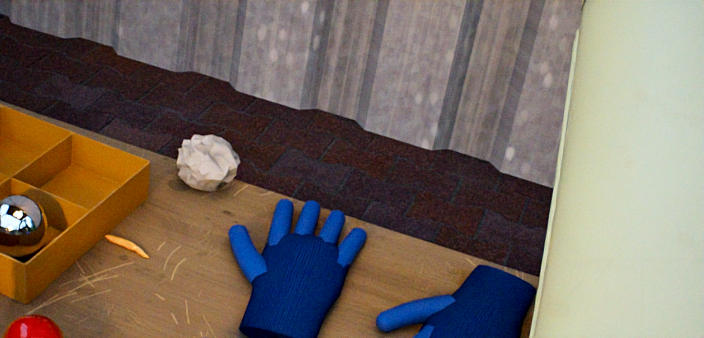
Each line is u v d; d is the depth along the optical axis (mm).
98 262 951
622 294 144
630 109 150
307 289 943
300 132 3044
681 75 147
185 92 3143
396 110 1062
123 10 1110
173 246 996
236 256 980
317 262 982
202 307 923
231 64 1114
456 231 2721
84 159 1071
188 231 1022
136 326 883
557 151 1026
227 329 903
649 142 147
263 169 2824
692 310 138
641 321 141
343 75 1079
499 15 997
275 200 1101
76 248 938
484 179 2991
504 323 950
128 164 1051
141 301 914
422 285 1013
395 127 1071
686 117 145
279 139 2985
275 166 2847
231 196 1092
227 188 1105
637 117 149
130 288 927
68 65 3162
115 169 1060
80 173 1070
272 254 983
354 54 1064
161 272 956
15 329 779
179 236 1012
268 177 2791
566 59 981
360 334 930
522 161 1043
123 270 948
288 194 2734
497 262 2625
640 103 149
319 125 3102
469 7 992
